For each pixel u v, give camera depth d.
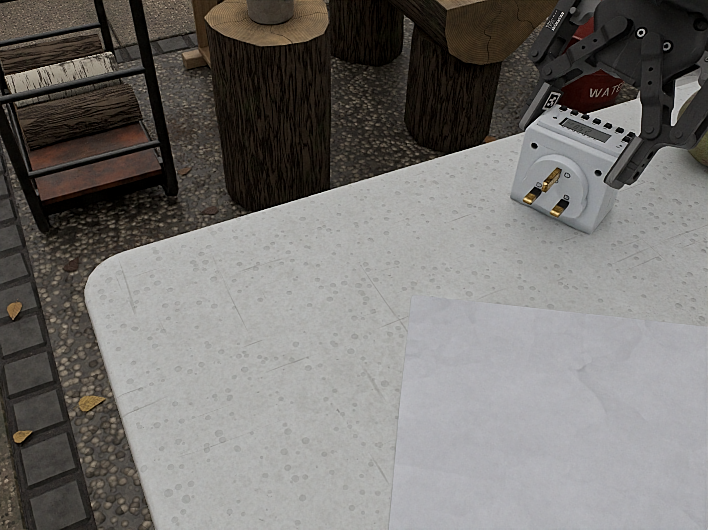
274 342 0.458
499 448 0.406
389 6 2.008
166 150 1.547
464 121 1.754
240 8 1.428
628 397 0.431
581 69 0.511
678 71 0.462
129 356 0.448
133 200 1.680
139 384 0.433
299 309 0.478
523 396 0.430
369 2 1.991
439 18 1.514
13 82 1.673
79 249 1.561
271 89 1.397
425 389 0.433
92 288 0.488
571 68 0.506
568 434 0.413
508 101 2.009
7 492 1.161
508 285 0.497
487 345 0.458
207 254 0.513
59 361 1.349
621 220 0.547
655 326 0.471
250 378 0.438
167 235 1.598
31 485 1.172
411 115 1.841
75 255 1.548
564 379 0.440
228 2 1.446
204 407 0.423
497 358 0.451
